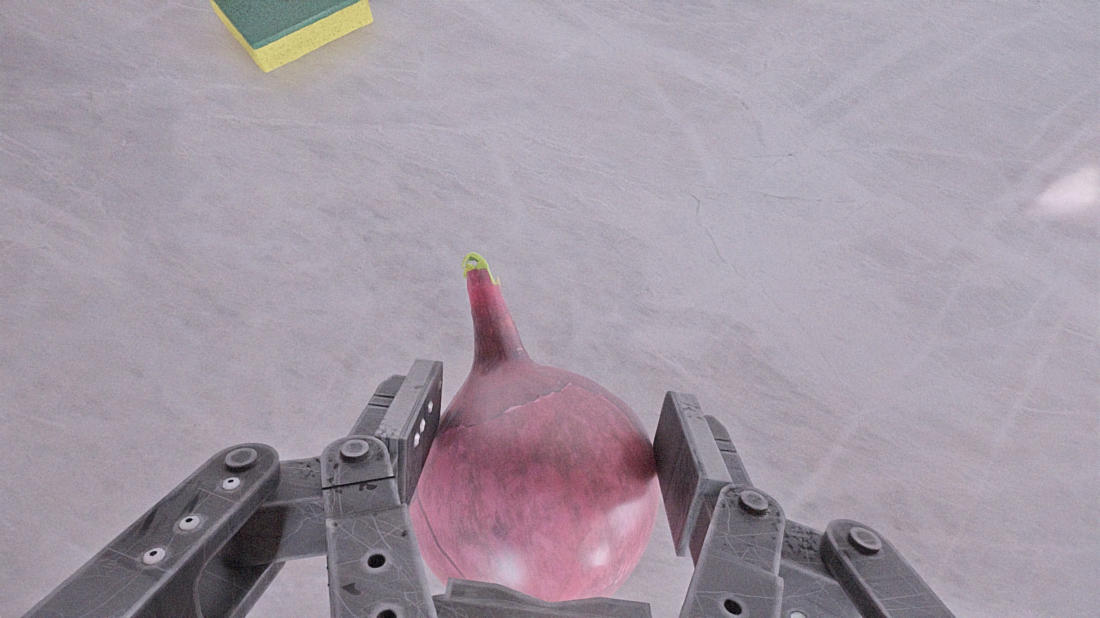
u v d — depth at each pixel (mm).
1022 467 312
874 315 331
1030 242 365
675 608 264
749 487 105
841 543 94
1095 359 342
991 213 369
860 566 89
